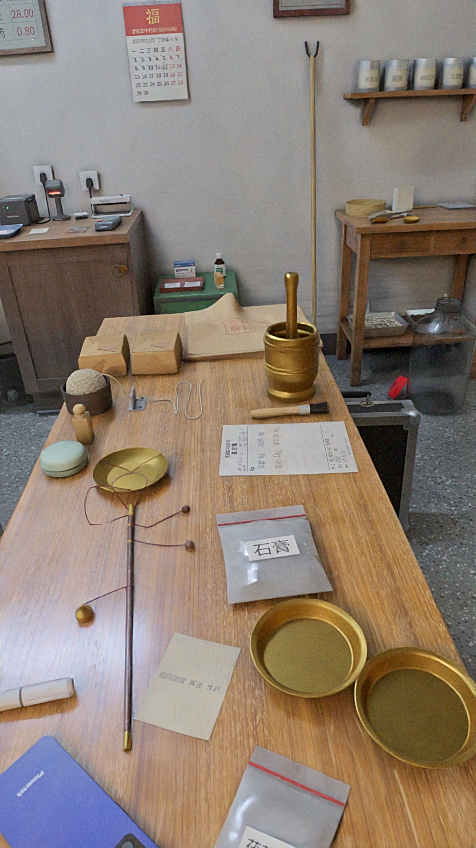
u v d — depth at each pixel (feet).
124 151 8.716
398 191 8.666
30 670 1.790
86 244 7.559
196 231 9.428
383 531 2.285
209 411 3.245
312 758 1.505
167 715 1.635
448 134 8.793
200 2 7.730
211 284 9.113
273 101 8.444
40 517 2.474
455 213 8.643
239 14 7.828
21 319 8.221
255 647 1.758
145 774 1.489
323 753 1.515
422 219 8.329
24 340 8.387
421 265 9.919
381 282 10.054
